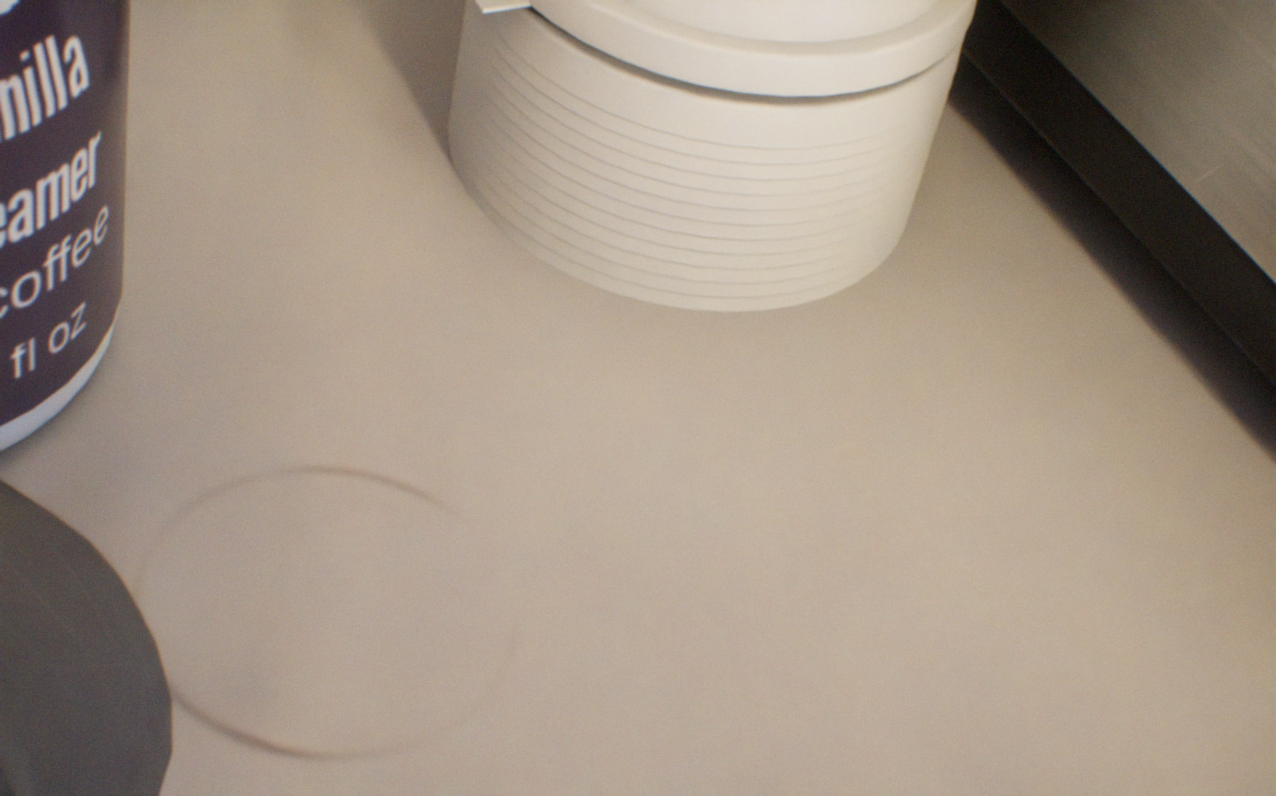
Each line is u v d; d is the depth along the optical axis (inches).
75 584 2.99
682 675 13.10
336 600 13.06
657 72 14.16
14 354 12.74
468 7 15.48
